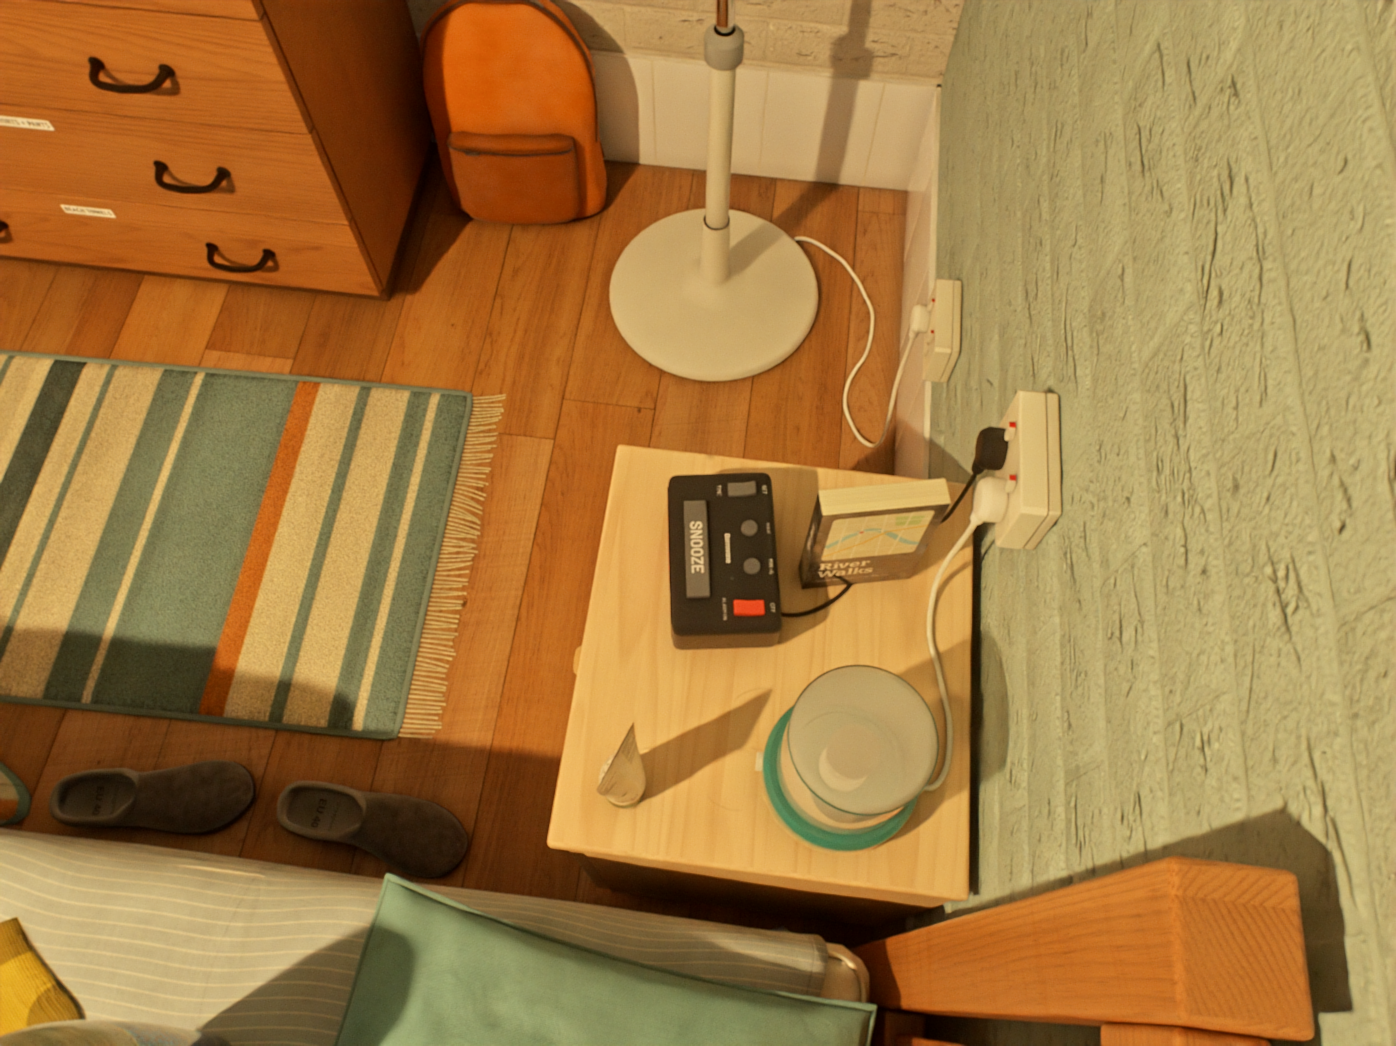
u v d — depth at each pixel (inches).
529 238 76.05
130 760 59.80
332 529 65.72
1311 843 17.11
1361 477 16.92
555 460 68.31
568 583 64.67
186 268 69.52
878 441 66.40
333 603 63.61
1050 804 30.34
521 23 63.70
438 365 71.34
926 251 64.89
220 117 56.26
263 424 68.89
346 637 62.70
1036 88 42.39
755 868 36.63
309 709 60.83
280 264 67.79
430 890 36.97
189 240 66.65
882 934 52.74
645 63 70.50
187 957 35.10
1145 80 29.44
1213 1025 14.82
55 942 35.25
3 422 68.73
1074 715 29.14
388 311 73.19
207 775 57.49
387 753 60.11
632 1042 30.67
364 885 36.70
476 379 70.89
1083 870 27.16
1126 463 27.43
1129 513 26.81
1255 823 18.92
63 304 73.16
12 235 68.56
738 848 36.90
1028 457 33.04
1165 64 28.02
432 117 69.17
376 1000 31.89
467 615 63.71
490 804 58.96
